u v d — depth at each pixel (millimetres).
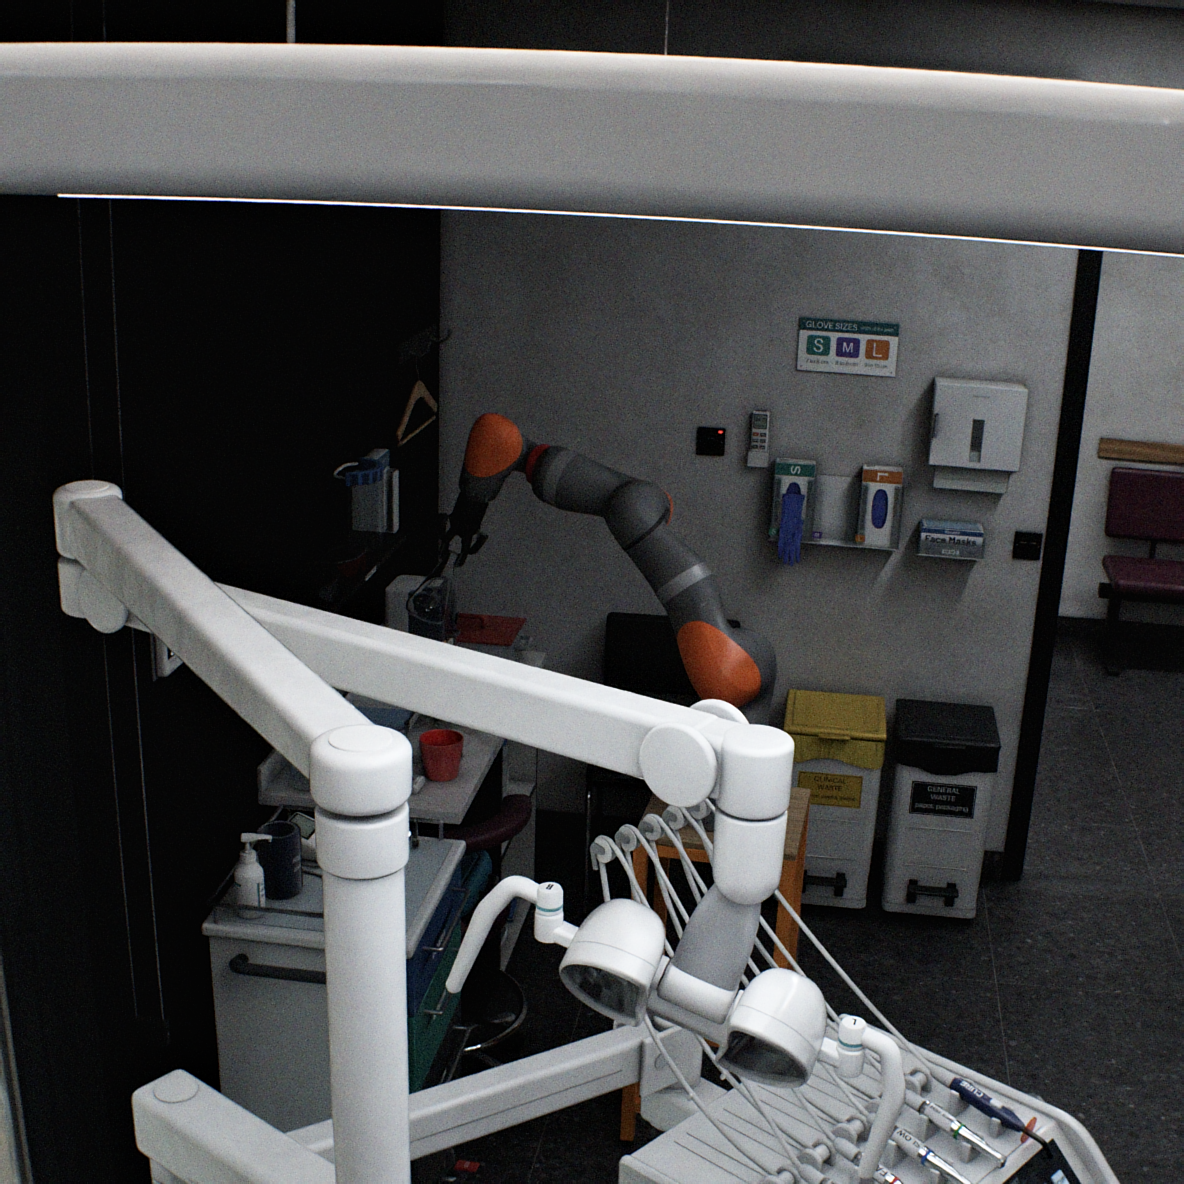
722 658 3656
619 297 4998
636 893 2182
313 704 1293
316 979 3167
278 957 3253
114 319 2609
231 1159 1647
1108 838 5849
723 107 337
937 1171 1999
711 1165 2044
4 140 357
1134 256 7310
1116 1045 4577
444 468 5257
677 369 5055
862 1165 1526
